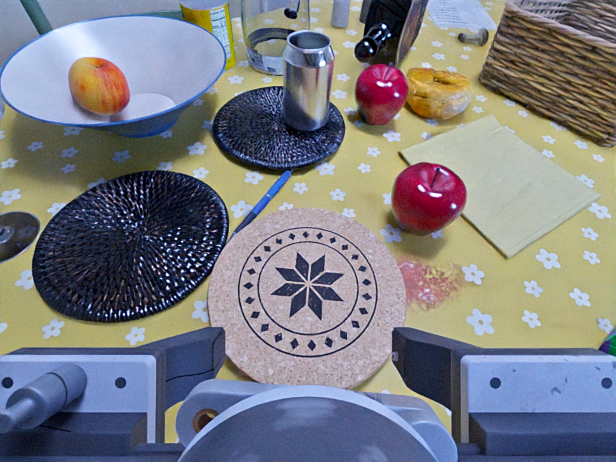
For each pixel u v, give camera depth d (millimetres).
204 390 63
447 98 474
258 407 54
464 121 514
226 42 527
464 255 363
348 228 357
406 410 63
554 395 81
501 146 475
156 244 341
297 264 327
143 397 81
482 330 313
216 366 139
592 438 73
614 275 359
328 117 482
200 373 130
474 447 76
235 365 269
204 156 434
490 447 73
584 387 81
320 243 344
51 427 74
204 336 137
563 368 81
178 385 124
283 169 413
